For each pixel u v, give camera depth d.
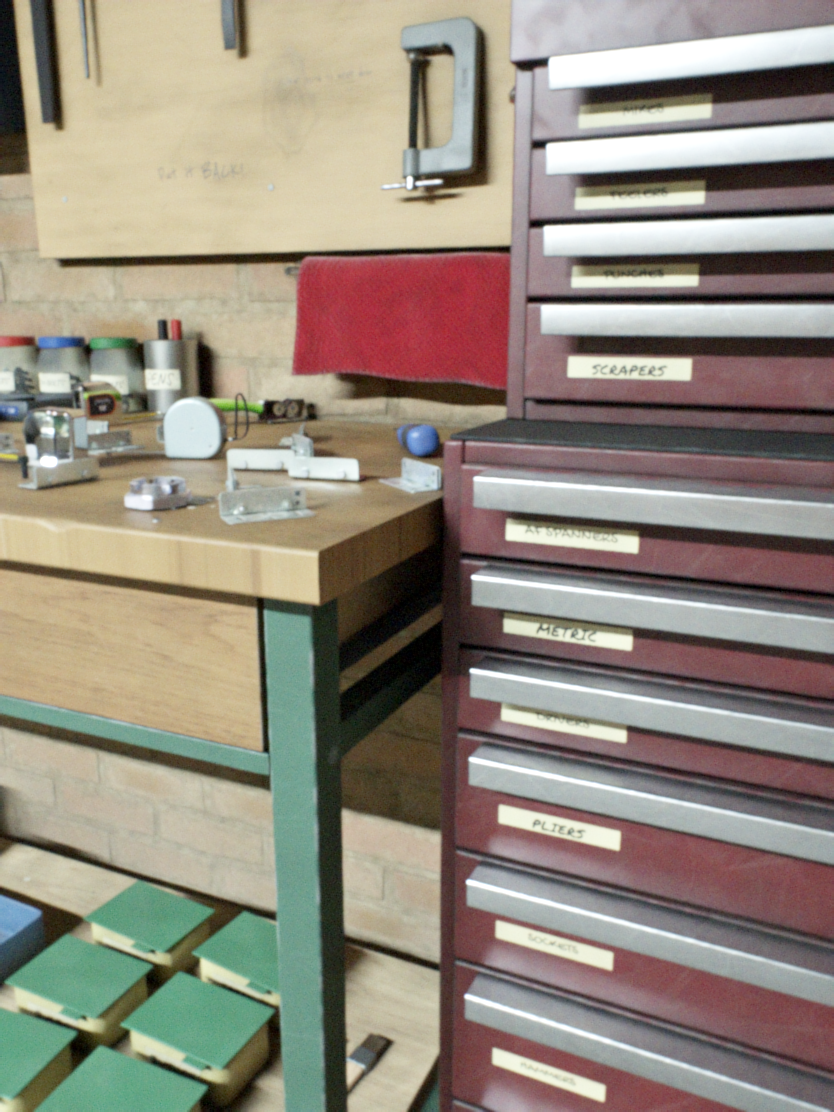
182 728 0.726
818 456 0.637
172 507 0.714
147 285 1.384
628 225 0.717
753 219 0.681
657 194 0.735
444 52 1.095
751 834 0.663
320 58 1.159
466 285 1.105
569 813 0.758
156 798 1.622
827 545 0.630
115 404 1.235
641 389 0.774
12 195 1.448
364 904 1.486
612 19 0.720
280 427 1.221
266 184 1.229
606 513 0.653
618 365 0.777
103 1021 1.119
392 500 0.752
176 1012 1.108
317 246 1.219
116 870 1.707
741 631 0.633
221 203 1.263
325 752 0.695
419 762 1.380
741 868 0.708
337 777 0.717
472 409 1.218
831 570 0.633
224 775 1.544
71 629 0.751
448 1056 0.887
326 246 1.214
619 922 0.724
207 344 1.364
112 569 0.667
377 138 1.152
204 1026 1.087
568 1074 0.817
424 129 1.126
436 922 1.436
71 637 0.753
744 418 0.760
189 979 1.162
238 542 0.617
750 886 0.709
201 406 0.937
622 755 0.727
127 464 0.926
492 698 0.724
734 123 0.702
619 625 0.704
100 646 0.742
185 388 1.326
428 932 1.445
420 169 1.099
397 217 1.165
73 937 1.240
